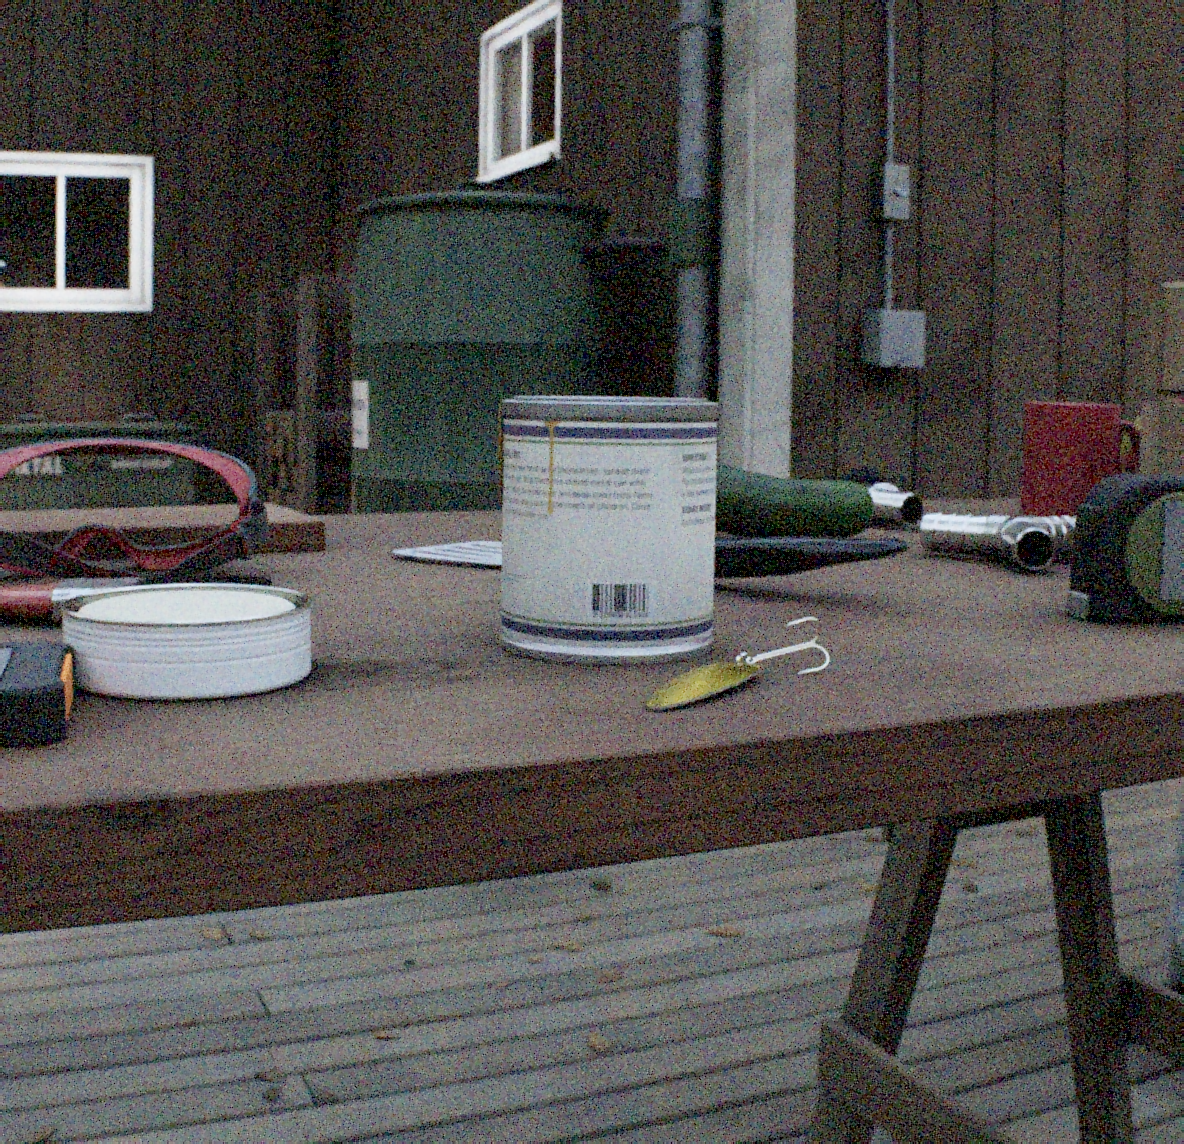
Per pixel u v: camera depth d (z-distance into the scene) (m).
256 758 0.407
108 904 0.365
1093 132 3.138
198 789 0.374
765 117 2.777
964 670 0.546
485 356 2.911
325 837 0.387
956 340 3.040
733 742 0.436
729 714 0.471
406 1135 1.672
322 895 0.388
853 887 2.561
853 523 0.971
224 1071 1.820
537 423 0.551
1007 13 3.009
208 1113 1.704
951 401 3.051
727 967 2.199
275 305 4.982
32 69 5.242
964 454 3.080
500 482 0.579
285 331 5.747
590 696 0.496
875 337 2.890
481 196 2.876
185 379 5.616
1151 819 2.949
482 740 0.433
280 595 0.547
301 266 5.740
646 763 0.424
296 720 0.454
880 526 1.115
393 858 0.395
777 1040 1.941
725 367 2.890
